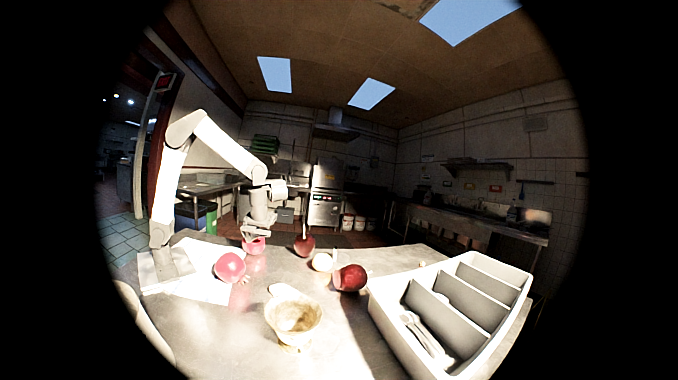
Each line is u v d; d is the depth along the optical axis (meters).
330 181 3.114
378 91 2.490
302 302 0.215
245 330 0.169
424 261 0.573
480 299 0.202
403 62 1.594
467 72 1.312
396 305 0.310
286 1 0.779
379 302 0.232
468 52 0.994
